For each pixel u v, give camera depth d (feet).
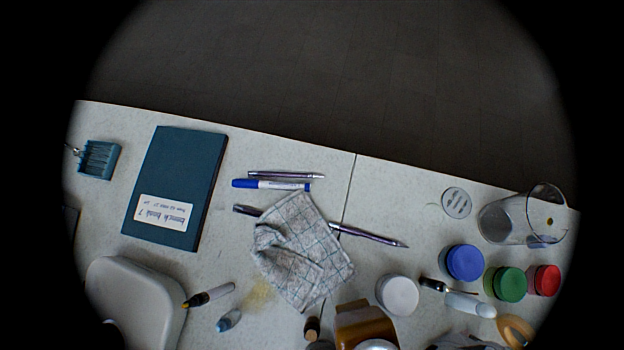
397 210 1.263
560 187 4.364
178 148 1.309
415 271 1.177
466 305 0.976
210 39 5.351
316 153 1.351
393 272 1.177
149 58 5.232
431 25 5.516
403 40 5.341
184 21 5.568
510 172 4.446
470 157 4.526
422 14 5.626
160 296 0.968
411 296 1.007
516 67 5.224
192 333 1.086
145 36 5.469
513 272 1.028
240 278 1.165
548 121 4.809
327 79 4.998
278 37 5.339
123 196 1.276
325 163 1.335
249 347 1.075
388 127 4.689
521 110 4.863
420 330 1.098
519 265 1.177
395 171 1.323
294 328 1.103
